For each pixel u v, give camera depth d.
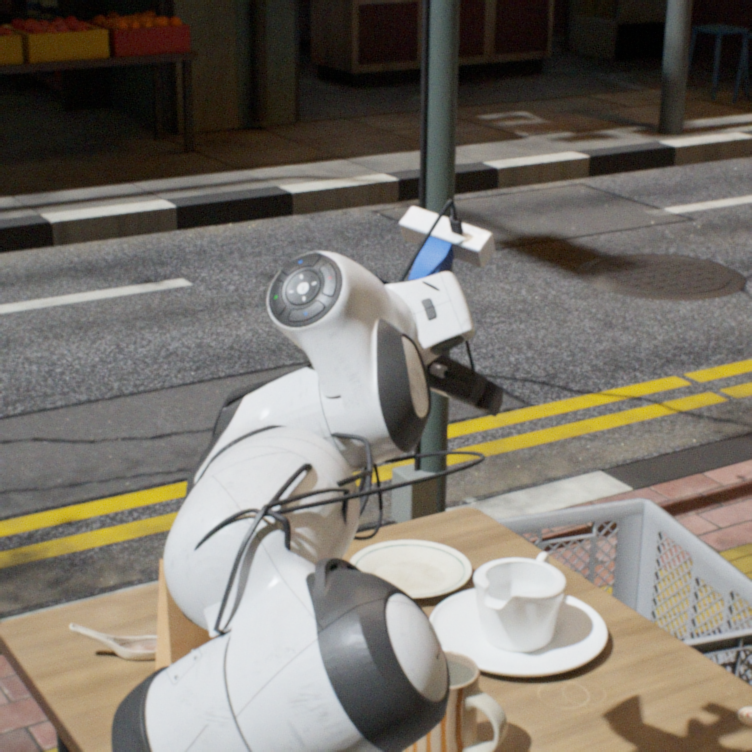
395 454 1.262
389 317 1.297
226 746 0.887
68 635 2.055
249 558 0.934
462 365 1.424
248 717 0.883
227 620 0.935
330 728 0.873
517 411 4.944
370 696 0.862
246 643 0.907
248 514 0.943
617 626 2.093
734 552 3.991
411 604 0.912
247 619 0.926
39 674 1.960
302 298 1.240
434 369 1.413
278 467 0.996
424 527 2.385
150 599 2.154
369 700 0.862
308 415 1.249
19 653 2.009
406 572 2.231
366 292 1.261
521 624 1.982
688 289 6.251
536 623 1.986
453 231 1.413
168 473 4.437
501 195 7.859
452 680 1.793
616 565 3.364
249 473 0.983
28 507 4.206
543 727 1.855
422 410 1.269
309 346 1.239
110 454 4.568
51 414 4.874
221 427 1.263
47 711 1.900
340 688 0.864
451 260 1.426
